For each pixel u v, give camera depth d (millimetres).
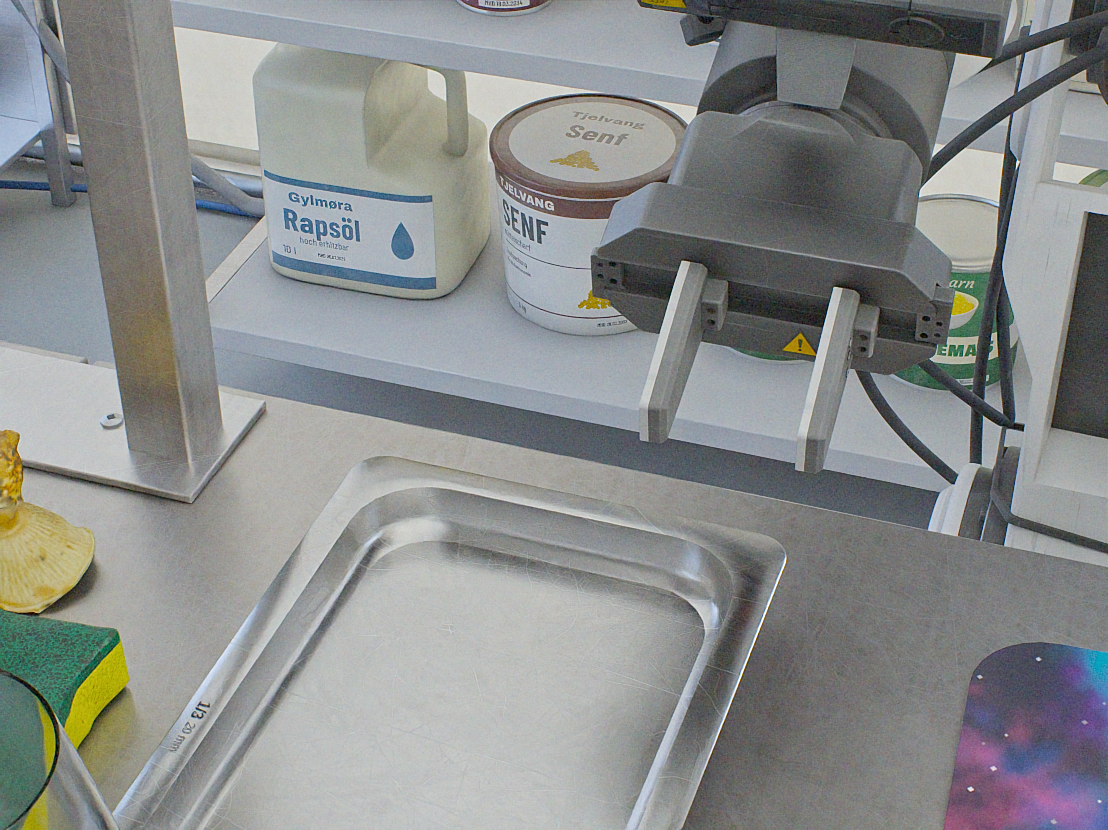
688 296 687
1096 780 689
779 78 703
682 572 772
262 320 2268
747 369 2186
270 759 701
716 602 760
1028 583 775
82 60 734
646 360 2201
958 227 2128
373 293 2308
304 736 710
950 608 764
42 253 2685
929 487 2060
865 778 694
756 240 685
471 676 734
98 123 748
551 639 749
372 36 1977
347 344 2229
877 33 675
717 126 723
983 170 2427
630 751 703
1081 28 986
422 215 2229
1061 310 1049
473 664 739
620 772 695
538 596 769
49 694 691
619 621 757
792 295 706
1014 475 1158
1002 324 1191
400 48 1974
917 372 2143
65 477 831
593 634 752
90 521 808
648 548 774
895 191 699
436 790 689
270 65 2207
